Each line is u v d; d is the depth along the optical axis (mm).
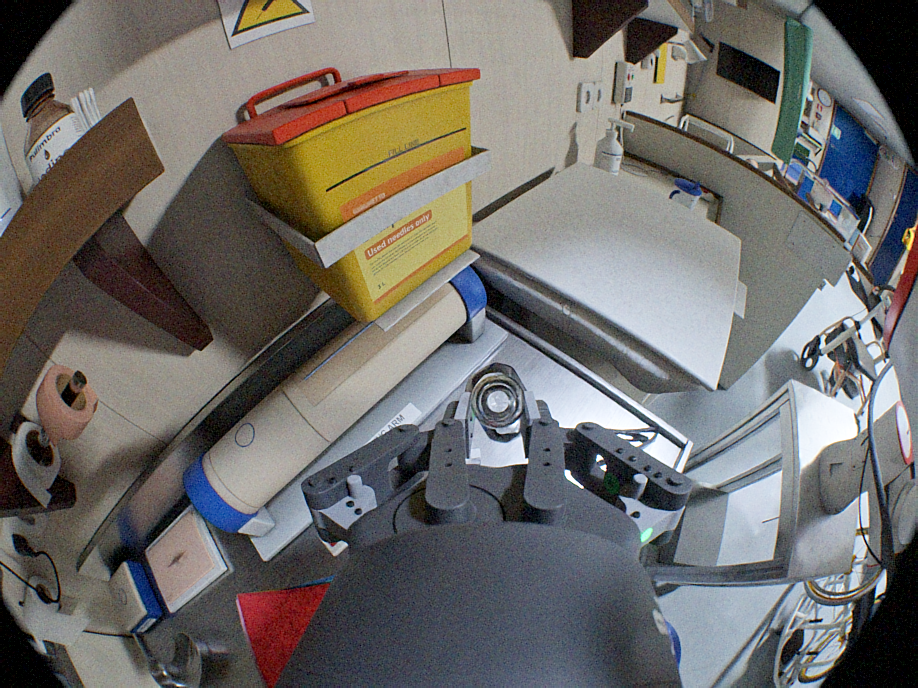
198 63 132
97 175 60
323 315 396
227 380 351
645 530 69
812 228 441
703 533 627
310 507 92
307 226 190
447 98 180
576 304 390
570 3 332
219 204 238
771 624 385
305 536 323
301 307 390
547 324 477
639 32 478
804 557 168
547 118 527
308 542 319
